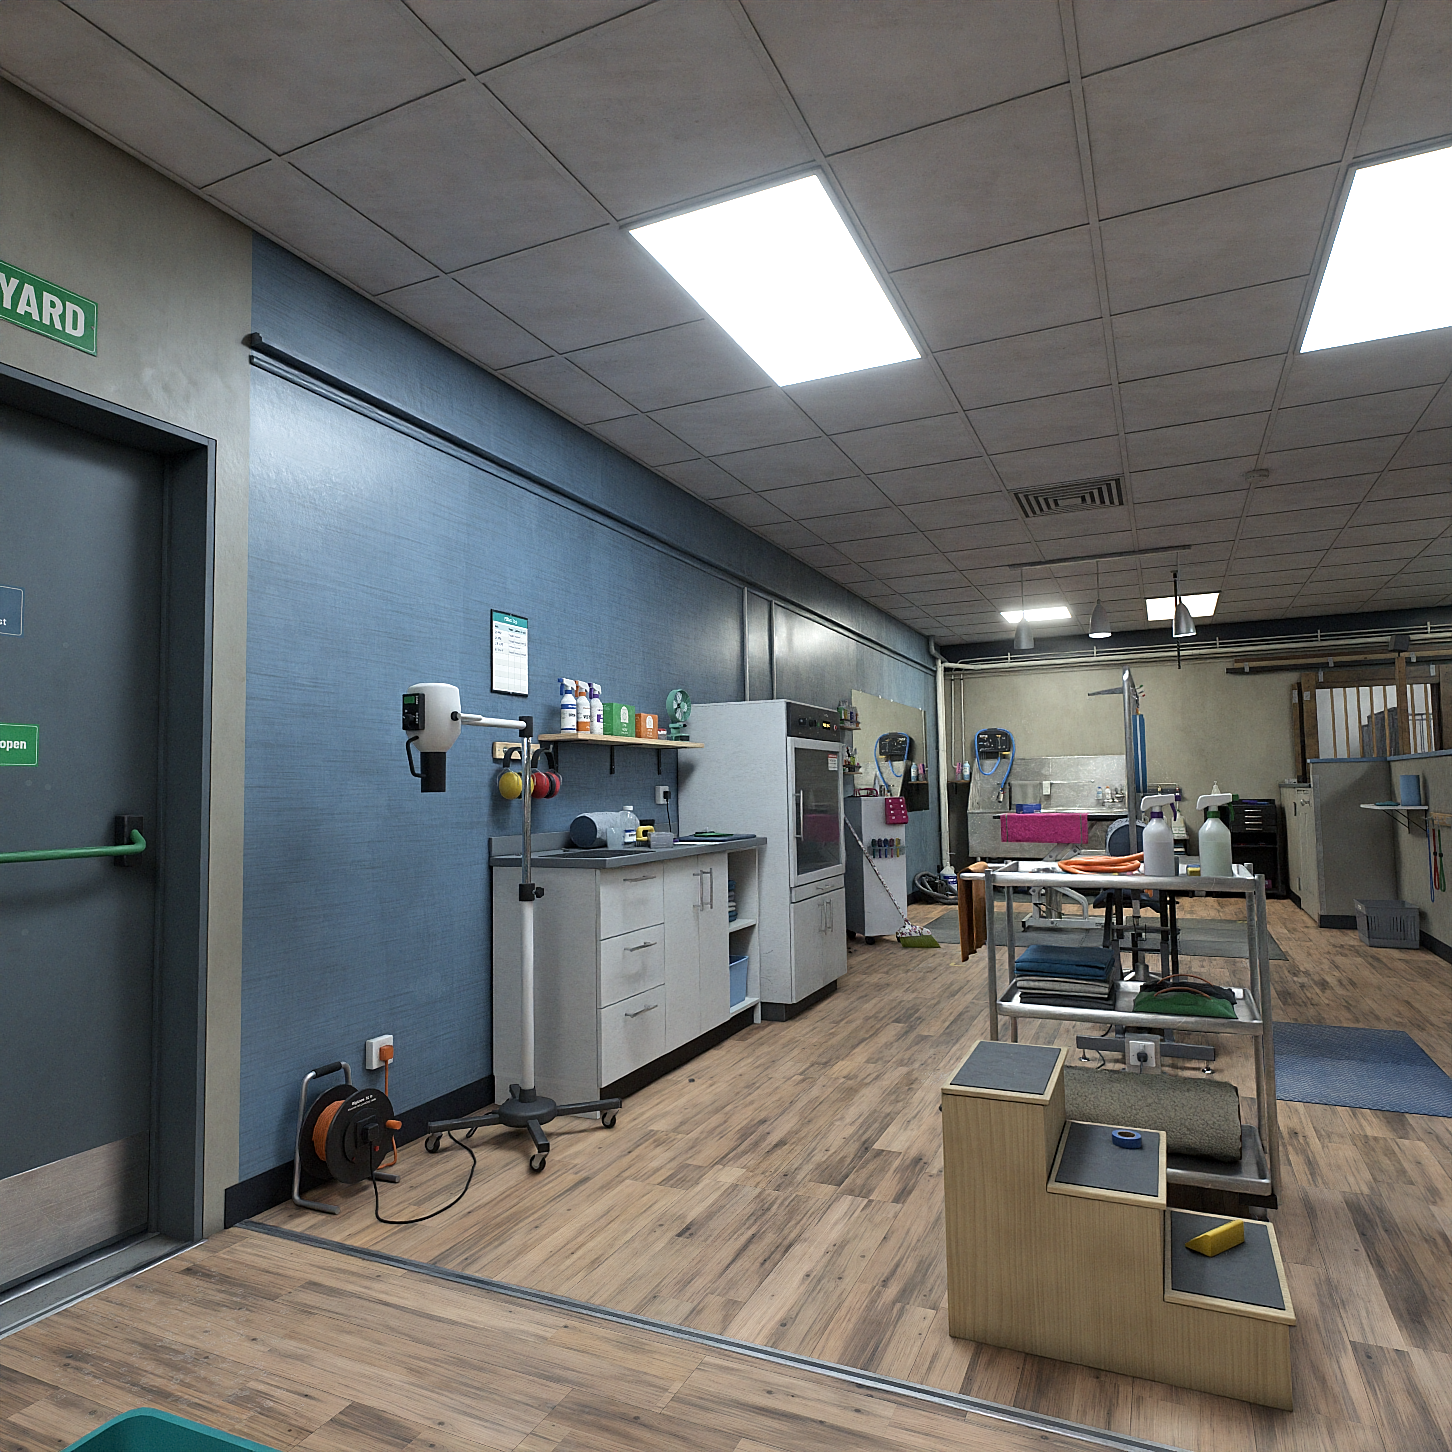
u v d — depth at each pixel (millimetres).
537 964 3385
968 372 3710
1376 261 2940
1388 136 2390
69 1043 2301
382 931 3010
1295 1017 4484
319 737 2818
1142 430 4350
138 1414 743
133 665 2484
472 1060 3366
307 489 2818
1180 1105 2453
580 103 2227
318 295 2887
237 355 2620
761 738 4681
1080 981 2507
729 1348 1898
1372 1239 2306
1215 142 2402
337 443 2929
